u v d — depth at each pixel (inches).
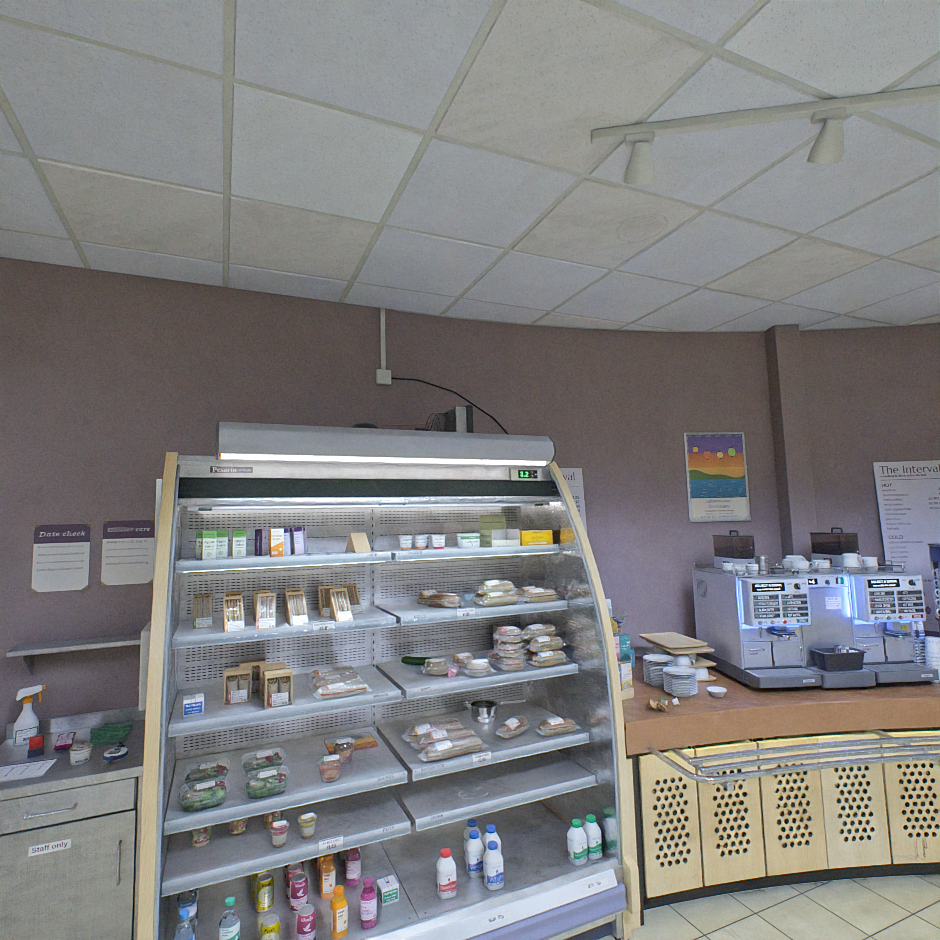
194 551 98.15
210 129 69.88
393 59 60.04
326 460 88.38
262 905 83.93
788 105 68.01
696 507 145.74
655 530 143.87
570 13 55.10
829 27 57.47
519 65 61.23
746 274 115.94
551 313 134.77
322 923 81.47
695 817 98.89
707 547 145.13
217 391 113.29
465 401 134.86
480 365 137.16
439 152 75.33
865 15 56.19
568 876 89.26
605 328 146.37
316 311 123.10
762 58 61.16
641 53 60.06
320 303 123.64
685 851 97.78
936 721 103.12
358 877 89.87
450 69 61.56
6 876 74.33
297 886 83.98
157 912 66.30
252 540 102.13
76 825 77.86
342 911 78.81
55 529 100.04
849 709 102.69
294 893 83.88
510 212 90.40
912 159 79.42
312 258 104.15
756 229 97.73
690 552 144.51
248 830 83.92
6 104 65.23
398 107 66.97
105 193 82.42
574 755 104.86
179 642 80.86
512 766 103.50
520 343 141.11
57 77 61.30
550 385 142.14
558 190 84.71
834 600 115.29
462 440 94.90
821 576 115.65
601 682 97.86
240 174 78.81
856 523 146.45
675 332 150.38
